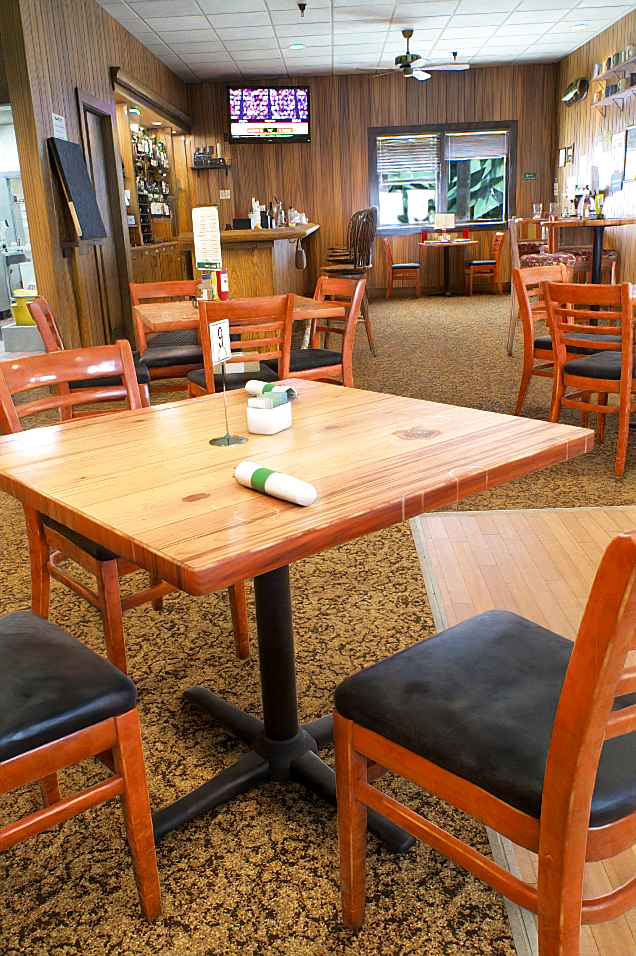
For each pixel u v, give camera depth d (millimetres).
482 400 5310
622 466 3662
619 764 1066
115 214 7781
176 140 11894
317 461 1445
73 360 2324
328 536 1155
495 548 2980
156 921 1448
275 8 7803
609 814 1023
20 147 5698
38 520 2199
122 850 1617
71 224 6360
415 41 9605
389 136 11784
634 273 8789
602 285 3473
